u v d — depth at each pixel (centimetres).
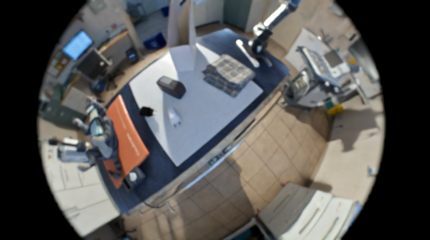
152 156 34.9
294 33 122.6
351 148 51.1
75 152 26.0
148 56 155.3
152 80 44.3
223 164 105.1
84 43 52.5
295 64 146.5
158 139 36.5
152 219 80.5
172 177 32.9
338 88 49.6
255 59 46.5
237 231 73.0
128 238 57.7
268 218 60.0
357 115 57.3
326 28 57.4
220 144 42.2
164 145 35.9
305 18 77.6
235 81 39.7
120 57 142.0
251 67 47.0
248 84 43.3
